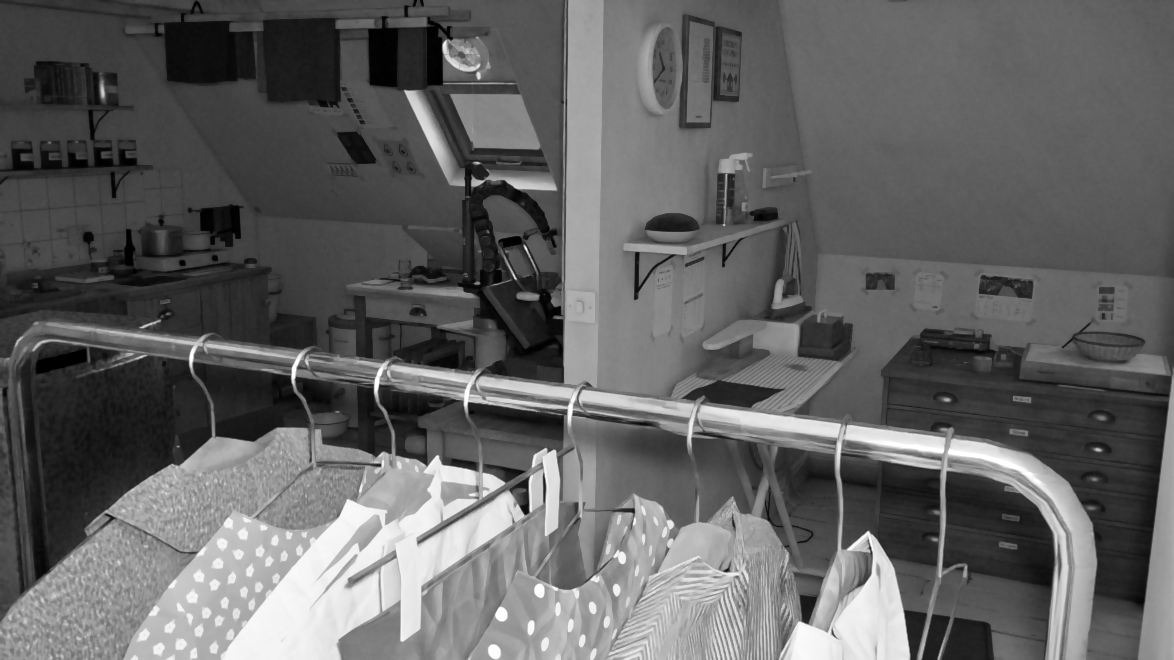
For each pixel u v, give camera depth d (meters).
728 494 4.154
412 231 5.417
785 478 4.911
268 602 0.775
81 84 5.144
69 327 1.033
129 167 5.426
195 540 0.938
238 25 3.674
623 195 2.958
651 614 0.716
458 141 5.625
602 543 3.058
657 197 3.188
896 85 4.235
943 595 3.991
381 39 3.877
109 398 3.591
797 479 5.112
